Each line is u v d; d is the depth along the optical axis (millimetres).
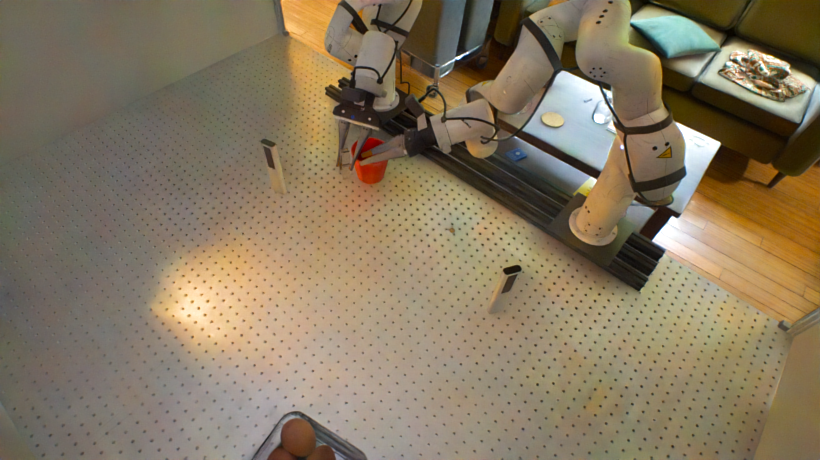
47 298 1017
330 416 900
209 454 845
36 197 1191
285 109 1463
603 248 1147
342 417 900
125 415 878
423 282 1099
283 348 979
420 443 879
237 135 1377
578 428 912
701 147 1924
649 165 840
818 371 882
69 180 1233
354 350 986
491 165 1315
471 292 1090
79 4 1184
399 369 966
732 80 2241
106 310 1008
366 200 1250
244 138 1371
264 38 1698
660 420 929
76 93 1301
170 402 898
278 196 1239
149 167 1278
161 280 1062
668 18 2409
